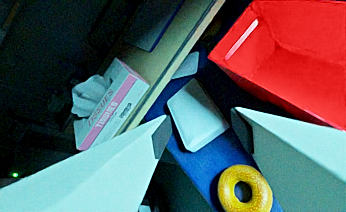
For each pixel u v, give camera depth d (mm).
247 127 58
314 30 307
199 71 565
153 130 70
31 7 1218
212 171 414
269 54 421
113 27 1152
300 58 375
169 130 90
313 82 343
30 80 1416
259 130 51
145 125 73
